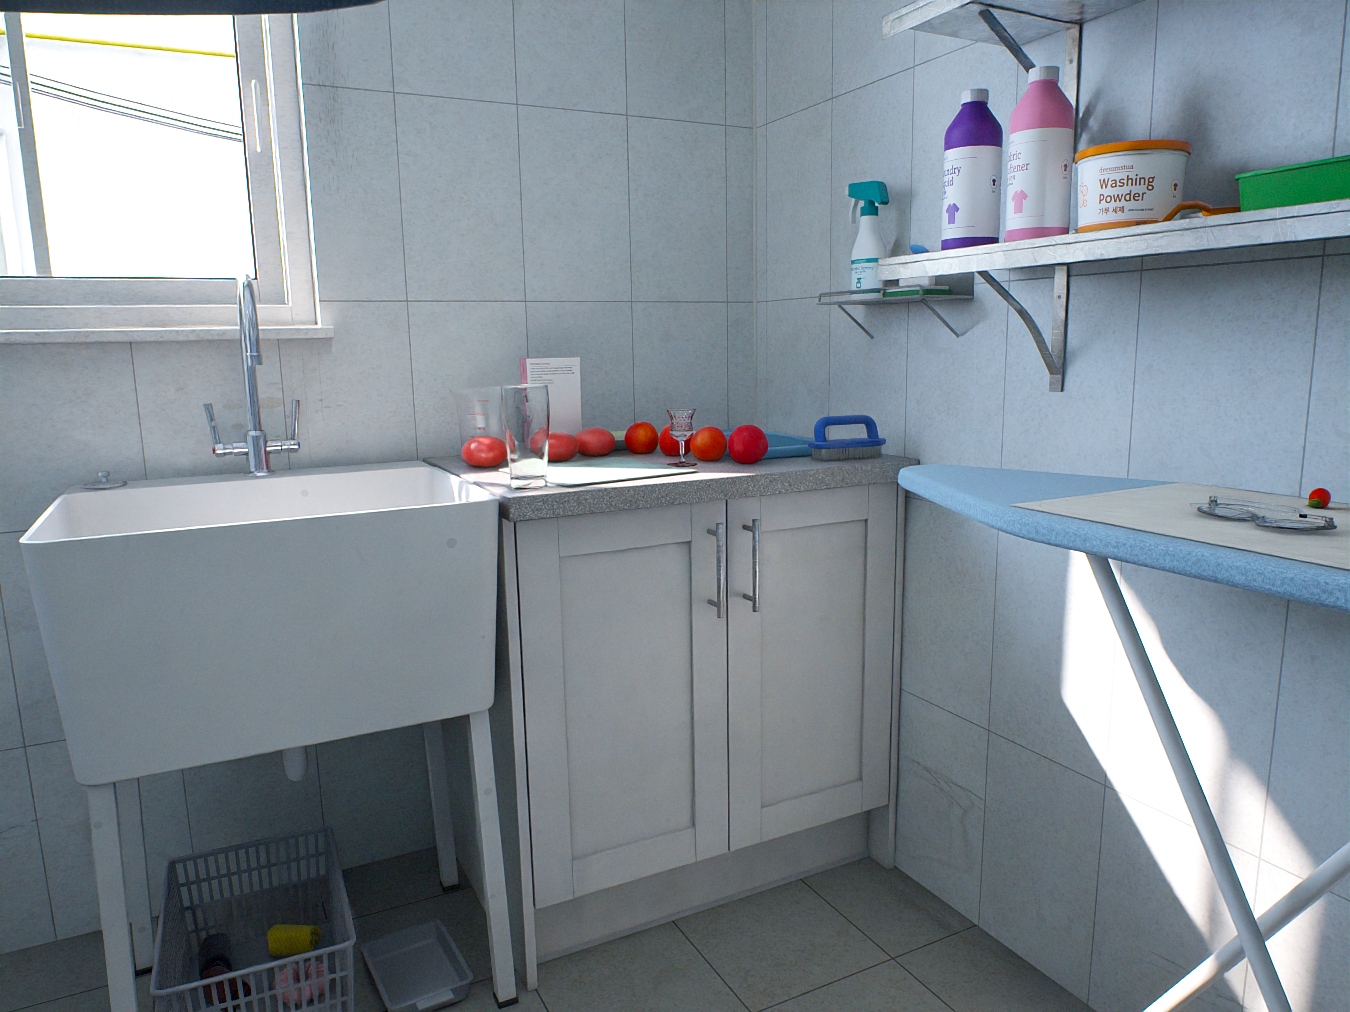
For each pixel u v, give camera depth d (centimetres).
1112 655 145.0
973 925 178.0
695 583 164.8
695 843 173.6
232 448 178.4
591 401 210.6
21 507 164.1
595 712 160.5
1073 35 139.5
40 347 161.8
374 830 202.7
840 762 187.8
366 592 134.3
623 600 159.6
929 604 181.4
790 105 205.5
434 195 188.2
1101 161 115.3
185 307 177.2
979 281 161.8
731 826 176.7
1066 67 141.2
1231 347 123.5
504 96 191.5
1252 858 127.6
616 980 164.5
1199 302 126.8
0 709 167.3
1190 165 125.9
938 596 178.9
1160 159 112.5
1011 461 159.4
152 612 121.9
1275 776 123.7
